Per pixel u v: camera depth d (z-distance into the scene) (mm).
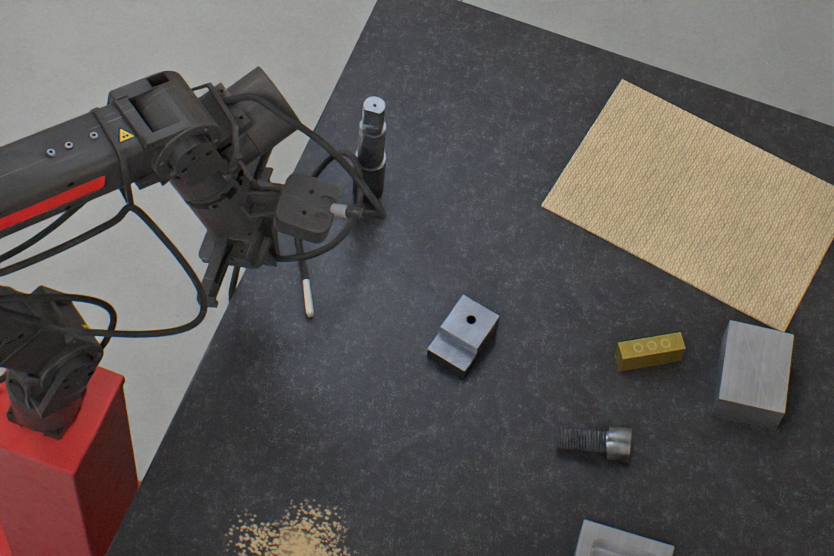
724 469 1696
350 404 1703
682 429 1715
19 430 1701
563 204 1839
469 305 1739
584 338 1760
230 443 1673
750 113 1922
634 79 1935
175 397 2653
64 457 1690
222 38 3012
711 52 3074
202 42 3004
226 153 1529
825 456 1711
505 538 1643
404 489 1661
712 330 1776
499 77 1923
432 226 1816
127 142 1440
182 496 1641
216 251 1605
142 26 3013
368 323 1751
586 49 1952
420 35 1945
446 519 1648
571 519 1658
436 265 1792
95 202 2822
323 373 1719
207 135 1484
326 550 1624
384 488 1660
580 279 1796
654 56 3060
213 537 1622
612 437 1673
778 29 3112
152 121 1462
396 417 1700
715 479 1690
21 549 1922
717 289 1798
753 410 1700
